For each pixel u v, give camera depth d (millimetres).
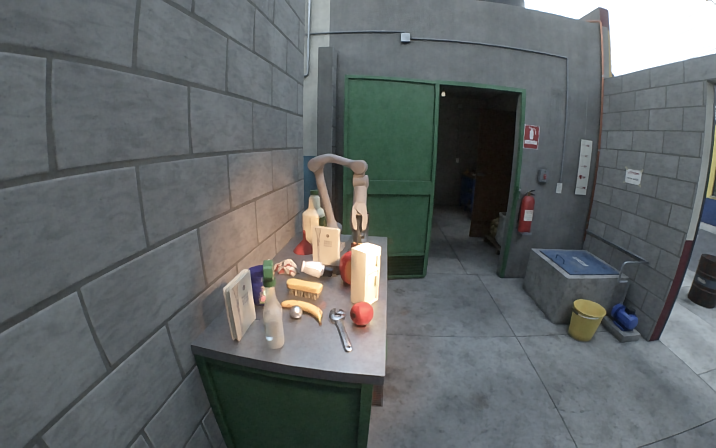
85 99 374
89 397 373
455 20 2431
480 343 1978
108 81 416
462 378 1644
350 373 664
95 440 359
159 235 613
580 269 2119
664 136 1579
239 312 767
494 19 2362
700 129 1201
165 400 592
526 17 2293
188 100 675
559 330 2014
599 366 1526
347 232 2916
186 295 717
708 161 1210
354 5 2526
